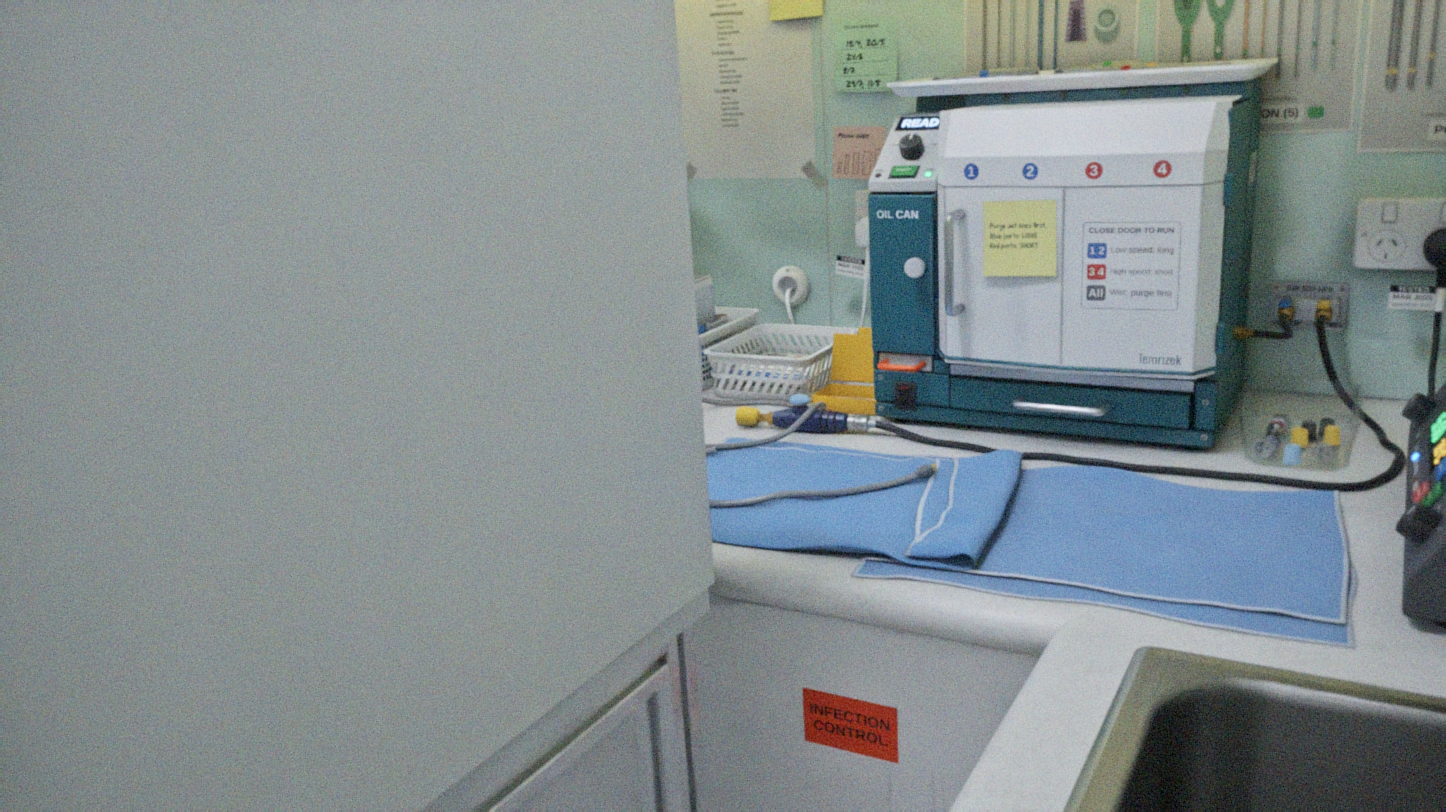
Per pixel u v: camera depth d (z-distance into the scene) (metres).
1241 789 0.801
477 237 0.659
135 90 0.480
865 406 1.416
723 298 1.751
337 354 0.581
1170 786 0.787
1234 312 1.260
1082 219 1.168
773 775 1.081
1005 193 1.202
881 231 1.311
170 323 0.502
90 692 0.486
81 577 0.478
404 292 0.615
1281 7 1.298
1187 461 1.199
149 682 0.509
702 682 1.093
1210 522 1.035
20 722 0.462
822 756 1.048
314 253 0.563
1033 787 0.691
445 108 0.629
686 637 0.926
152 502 0.502
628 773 1.172
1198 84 1.207
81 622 0.480
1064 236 1.180
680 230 0.837
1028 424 1.294
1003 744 0.736
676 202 0.830
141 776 0.509
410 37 0.604
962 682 0.957
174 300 0.503
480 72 0.650
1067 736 0.739
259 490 0.548
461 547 0.670
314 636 0.584
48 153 0.452
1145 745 0.728
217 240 0.518
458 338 0.653
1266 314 1.392
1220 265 1.151
